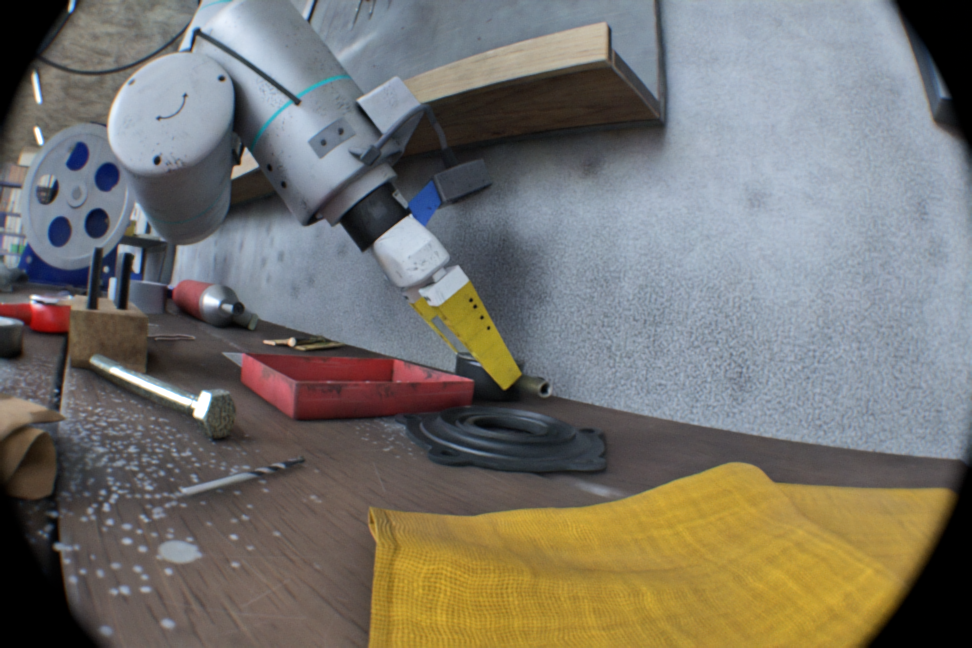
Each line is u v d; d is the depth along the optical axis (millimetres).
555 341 438
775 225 312
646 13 359
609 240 410
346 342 656
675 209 371
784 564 90
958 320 195
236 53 263
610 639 76
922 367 217
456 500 156
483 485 175
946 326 203
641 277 388
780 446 258
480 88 351
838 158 273
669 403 361
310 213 311
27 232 546
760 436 290
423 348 551
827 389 274
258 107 282
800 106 293
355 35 698
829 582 75
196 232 381
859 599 63
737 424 321
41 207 570
